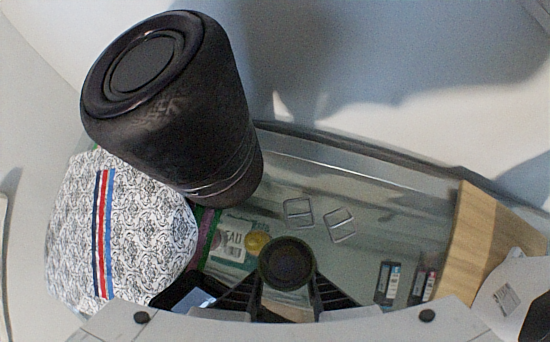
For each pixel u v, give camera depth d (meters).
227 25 0.147
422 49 0.111
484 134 0.147
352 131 0.241
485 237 0.171
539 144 0.103
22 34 0.142
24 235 0.242
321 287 0.107
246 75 0.204
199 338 0.052
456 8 0.070
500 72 0.085
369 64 0.145
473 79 0.107
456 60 0.103
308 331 0.056
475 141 0.163
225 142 0.110
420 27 0.096
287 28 0.138
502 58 0.075
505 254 0.158
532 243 0.149
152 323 0.055
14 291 0.184
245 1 0.122
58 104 0.296
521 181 0.168
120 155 0.080
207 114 0.085
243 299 0.101
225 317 0.075
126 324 0.052
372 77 0.156
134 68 0.081
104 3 0.124
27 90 0.209
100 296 0.191
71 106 0.332
